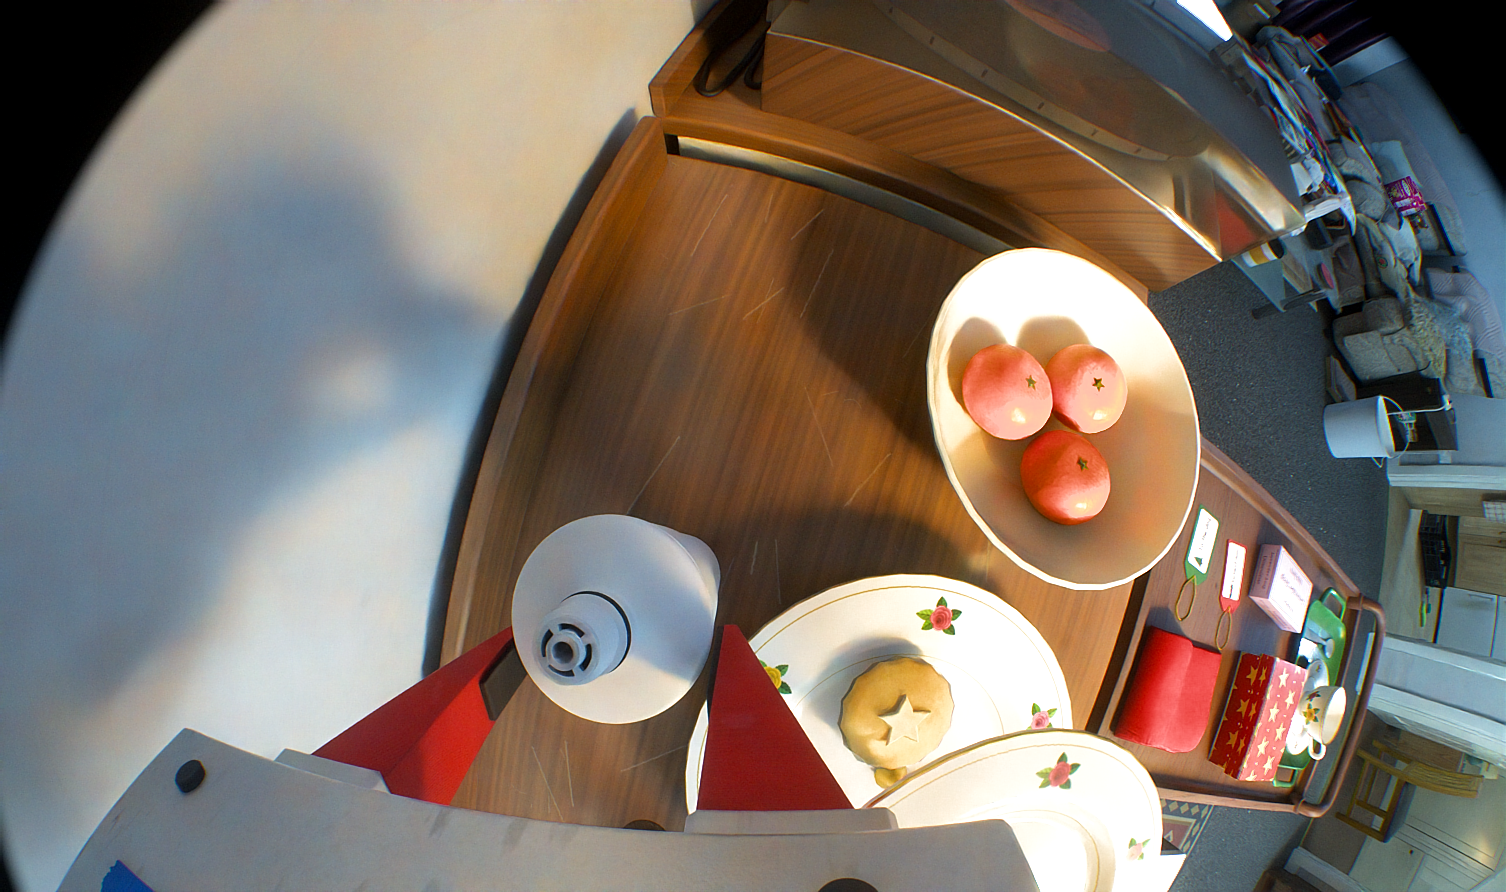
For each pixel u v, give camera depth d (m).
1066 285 0.238
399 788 0.071
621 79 0.185
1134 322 0.236
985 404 0.247
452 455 0.225
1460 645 1.298
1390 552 1.381
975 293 0.233
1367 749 1.543
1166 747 0.420
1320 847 1.582
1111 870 0.159
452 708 0.092
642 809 0.307
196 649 0.082
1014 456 0.289
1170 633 0.403
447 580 0.259
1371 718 1.507
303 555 0.133
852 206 0.270
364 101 0.062
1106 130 0.166
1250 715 0.408
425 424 0.192
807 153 0.268
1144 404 0.265
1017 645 0.281
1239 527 0.426
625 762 0.302
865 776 0.297
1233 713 0.438
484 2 0.067
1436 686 0.893
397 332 0.146
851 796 0.297
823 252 0.273
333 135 0.061
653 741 0.302
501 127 0.132
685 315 0.272
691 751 0.270
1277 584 0.404
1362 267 0.820
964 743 0.300
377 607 0.193
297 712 0.141
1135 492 0.275
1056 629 0.317
